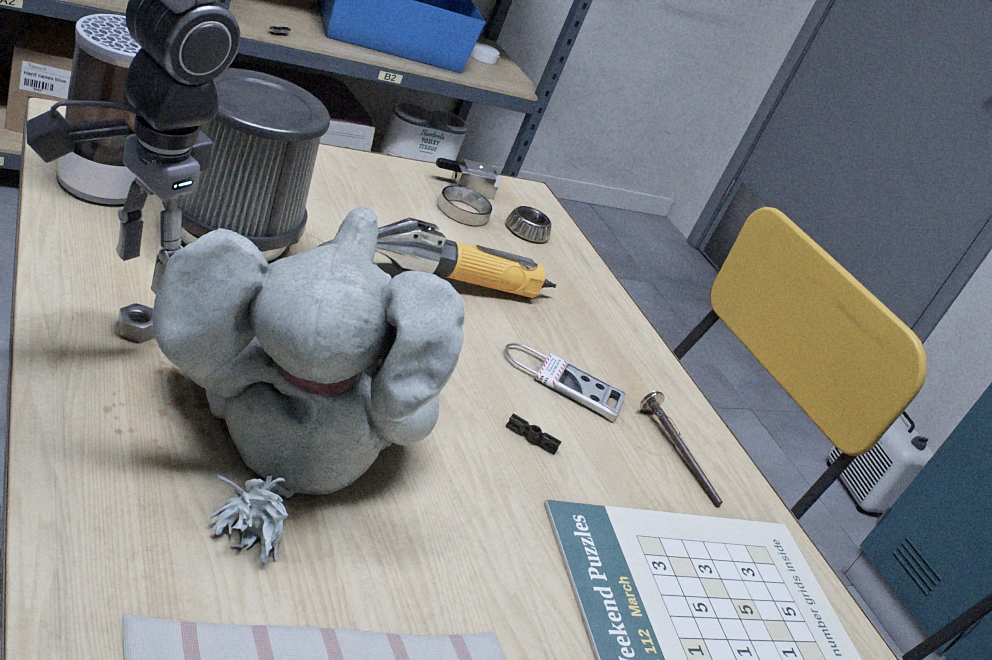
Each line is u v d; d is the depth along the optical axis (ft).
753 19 10.177
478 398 2.875
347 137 7.985
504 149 10.103
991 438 5.926
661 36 9.898
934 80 8.333
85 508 2.000
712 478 2.989
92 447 2.146
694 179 11.165
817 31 9.628
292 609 1.996
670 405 3.257
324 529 2.217
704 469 3.014
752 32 10.284
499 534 2.425
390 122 8.384
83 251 2.731
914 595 6.321
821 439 8.474
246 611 1.948
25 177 2.925
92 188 2.910
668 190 11.329
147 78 2.023
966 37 8.060
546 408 2.966
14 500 1.943
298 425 2.138
